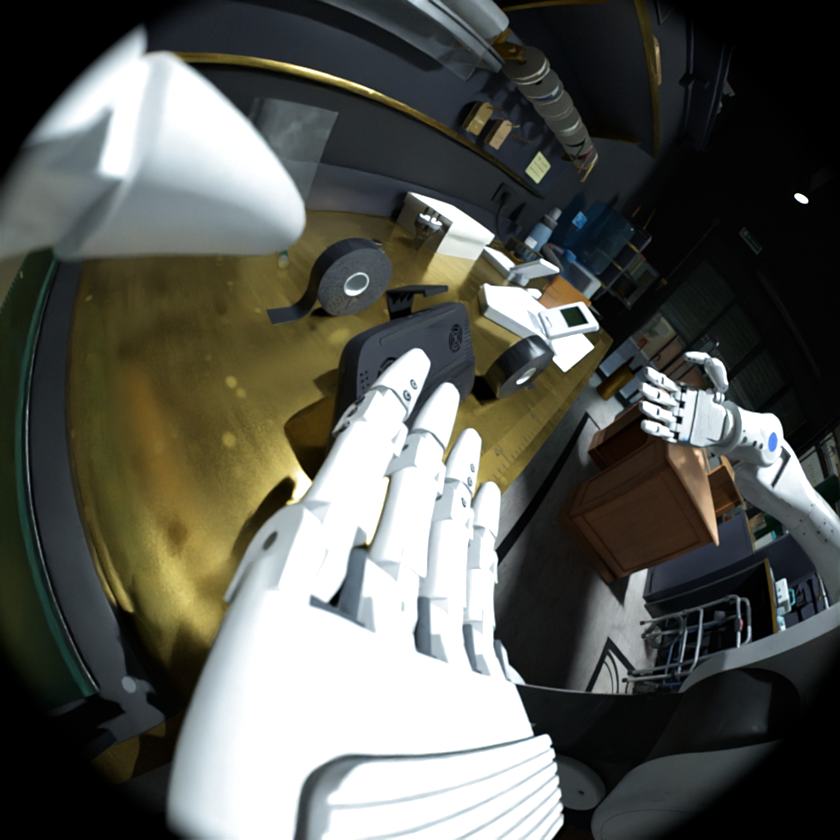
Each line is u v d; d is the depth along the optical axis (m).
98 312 0.154
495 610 1.092
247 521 0.152
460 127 0.444
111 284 0.173
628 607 1.407
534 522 1.488
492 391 0.342
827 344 0.979
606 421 2.733
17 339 0.061
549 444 1.968
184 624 0.098
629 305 2.751
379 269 0.273
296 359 0.239
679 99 0.506
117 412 0.135
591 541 1.459
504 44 0.219
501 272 0.676
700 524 0.969
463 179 0.630
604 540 1.404
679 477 0.994
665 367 2.760
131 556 0.100
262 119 0.245
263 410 0.199
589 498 1.473
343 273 0.251
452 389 0.115
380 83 0.275
